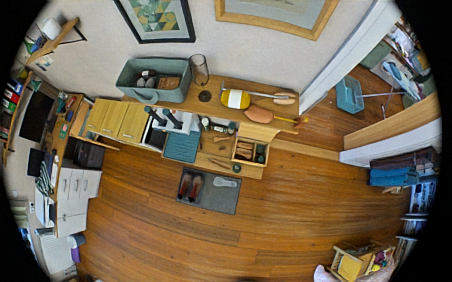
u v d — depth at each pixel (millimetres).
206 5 307
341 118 1766
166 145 1223
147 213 1497
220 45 452
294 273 1260
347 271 871
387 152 865
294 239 1391
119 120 1016
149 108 695
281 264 1311
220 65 557
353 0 158
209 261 1351
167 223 1470
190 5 310
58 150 943
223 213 1500
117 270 1256
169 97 543
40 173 826
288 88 595
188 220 1482
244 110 564
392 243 1130
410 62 1159
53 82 894
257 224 1460
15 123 529
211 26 379
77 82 877
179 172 1620
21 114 606
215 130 1258
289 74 509
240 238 1422
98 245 1342
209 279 1282
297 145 1678
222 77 618
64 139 969
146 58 535
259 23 315
